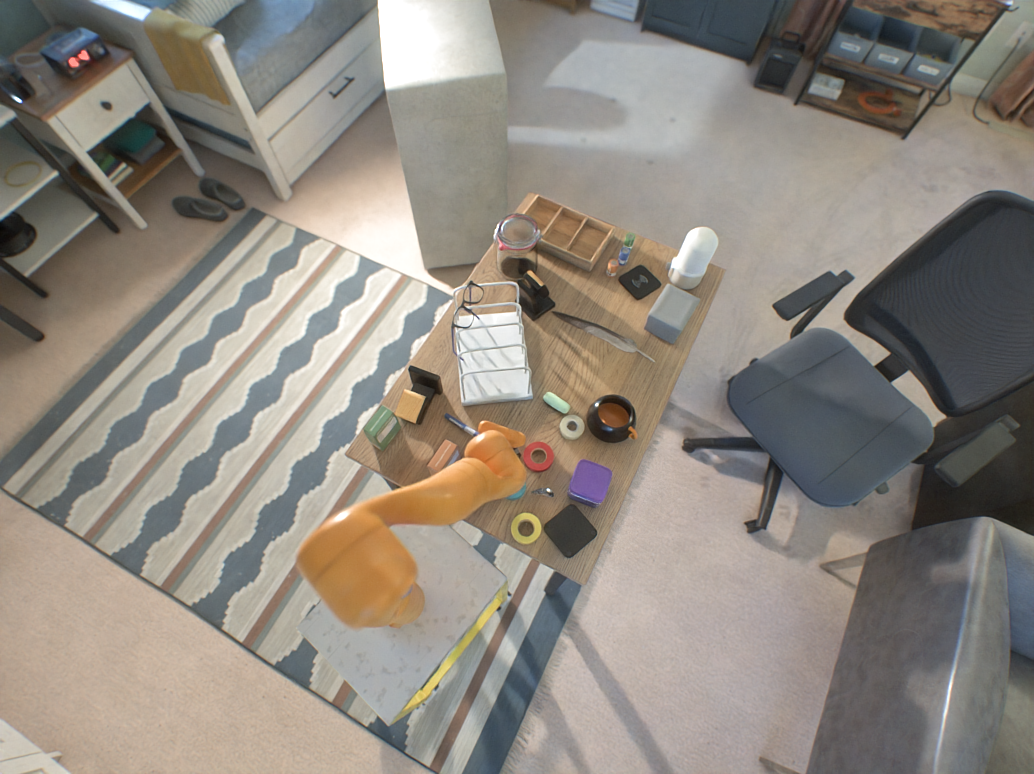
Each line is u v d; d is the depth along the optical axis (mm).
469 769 1591
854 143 2788
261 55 2179
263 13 2288
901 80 2594
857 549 1885
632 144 2770
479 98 1669
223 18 2277
